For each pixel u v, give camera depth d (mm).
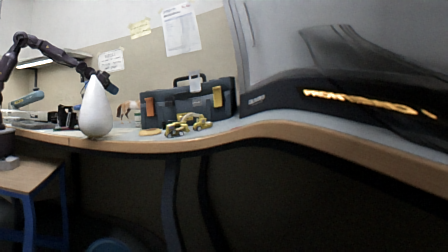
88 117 645
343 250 519
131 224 837
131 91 1271
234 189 628
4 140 767
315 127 263
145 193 915
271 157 589
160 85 1154
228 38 957
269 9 480
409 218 491
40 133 810
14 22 2117
